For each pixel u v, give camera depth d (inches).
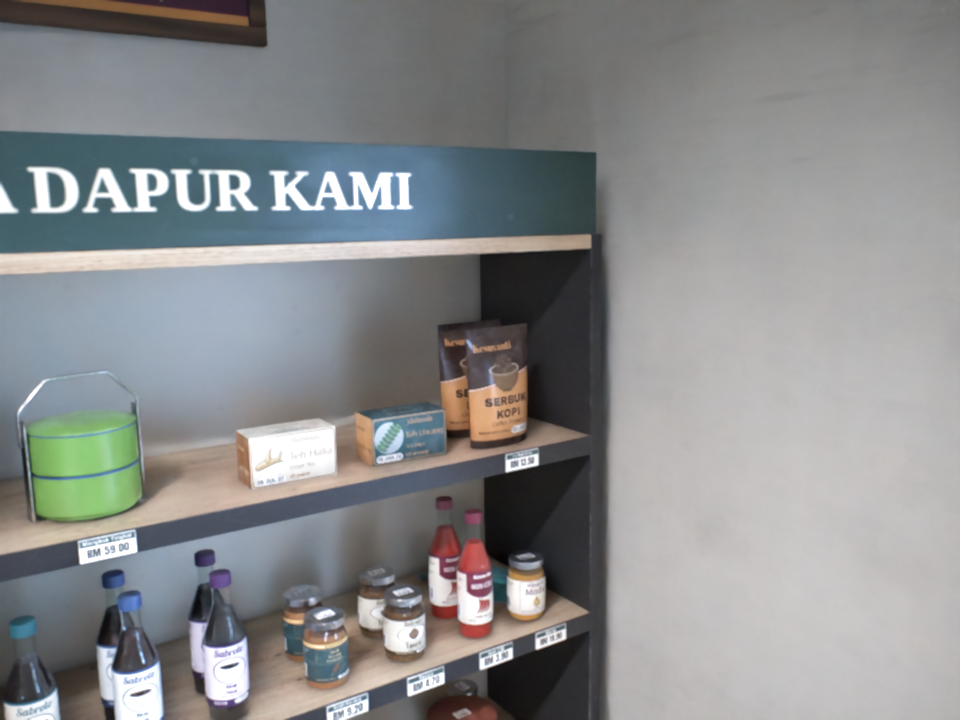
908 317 44.17
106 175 41.45
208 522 46.24
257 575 63.15
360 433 55.59
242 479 51.42
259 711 51.21
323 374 64.12
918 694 45.86
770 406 51.93
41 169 39.88
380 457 54.52
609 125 61.00
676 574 60.06
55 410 54.19
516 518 70.09
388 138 65.18
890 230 44.49
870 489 46.96
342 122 62.96
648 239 58.97
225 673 49.32
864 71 44.77
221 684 49.38
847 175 46.18
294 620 56.10
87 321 54.59
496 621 62.09
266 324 61.18
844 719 49.86
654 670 62.97
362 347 65.64
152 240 43.02
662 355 59.00
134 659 46.53
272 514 48.24
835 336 47.78
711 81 53.10
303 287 62.39
